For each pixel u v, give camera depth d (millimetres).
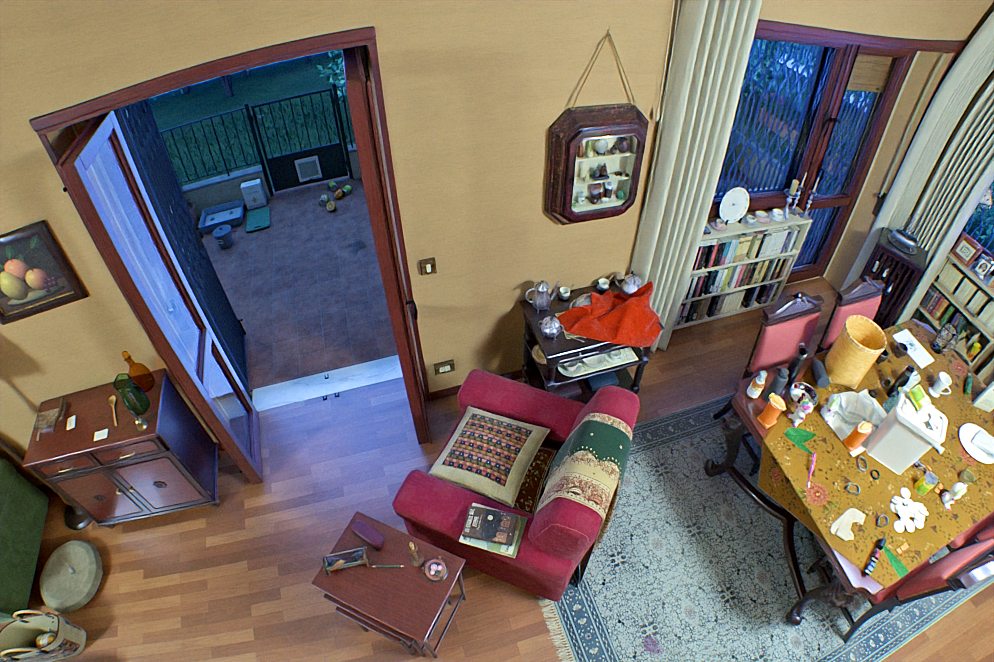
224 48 1597
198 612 2470
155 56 1513
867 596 1761
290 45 1664
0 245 1713
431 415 3374
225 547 2745
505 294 2970
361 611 2004
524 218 2620
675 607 2503
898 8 2153
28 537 2487
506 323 3147
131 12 1370
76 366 2342
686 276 3156
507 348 3317
